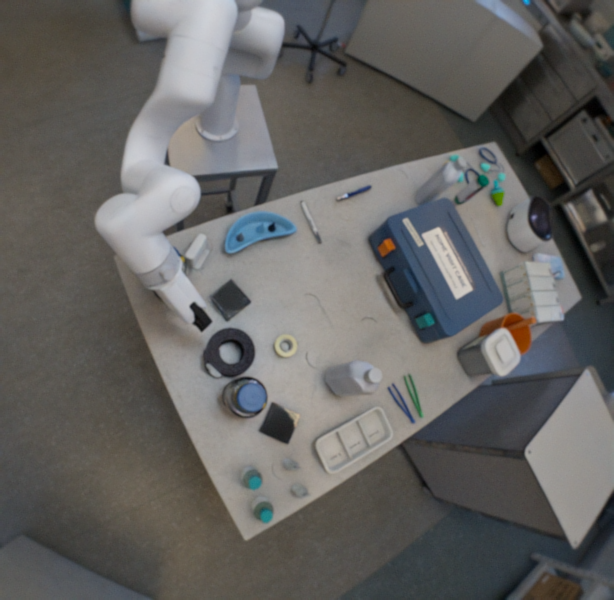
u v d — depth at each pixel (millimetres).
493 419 1288
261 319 906
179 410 791
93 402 1402
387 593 1542
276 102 2103
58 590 977
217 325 869
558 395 1137
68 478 1287
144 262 508
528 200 1208
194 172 938
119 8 1959
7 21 1691
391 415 944
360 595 1504
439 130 2491
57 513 1233
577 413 1065
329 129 2166
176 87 429
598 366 2408
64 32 1793
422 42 2177
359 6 2677
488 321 1130
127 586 1236
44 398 1338
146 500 1363
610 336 2548
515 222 1223
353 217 1071
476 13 1900
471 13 1909
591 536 2006
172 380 804
